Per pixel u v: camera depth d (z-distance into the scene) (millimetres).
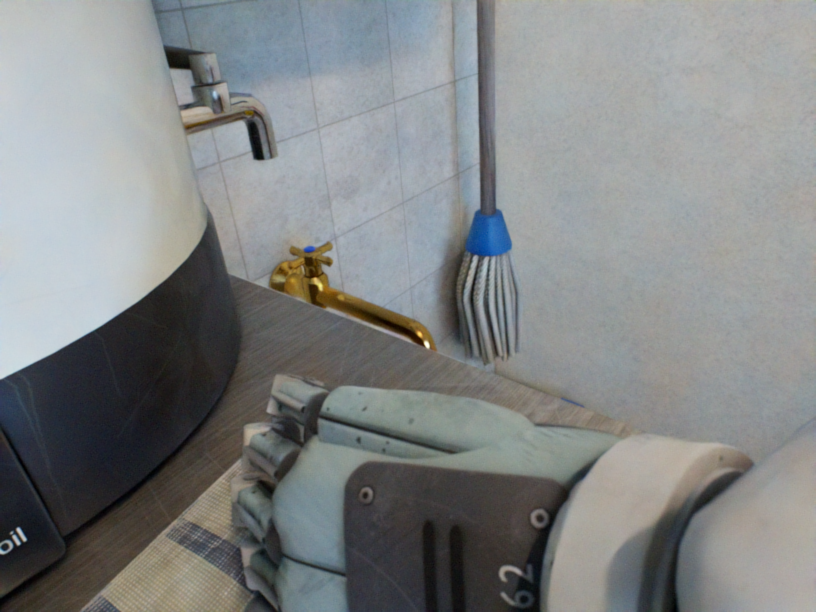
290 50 679
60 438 199
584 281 1086
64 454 202
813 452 64
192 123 336
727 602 54
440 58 892
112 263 205
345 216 822
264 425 147
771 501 55
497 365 1326
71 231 189
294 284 738
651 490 74
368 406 111
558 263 1105
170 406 238
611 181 970
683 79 837
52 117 179
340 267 842
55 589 201
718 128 836
